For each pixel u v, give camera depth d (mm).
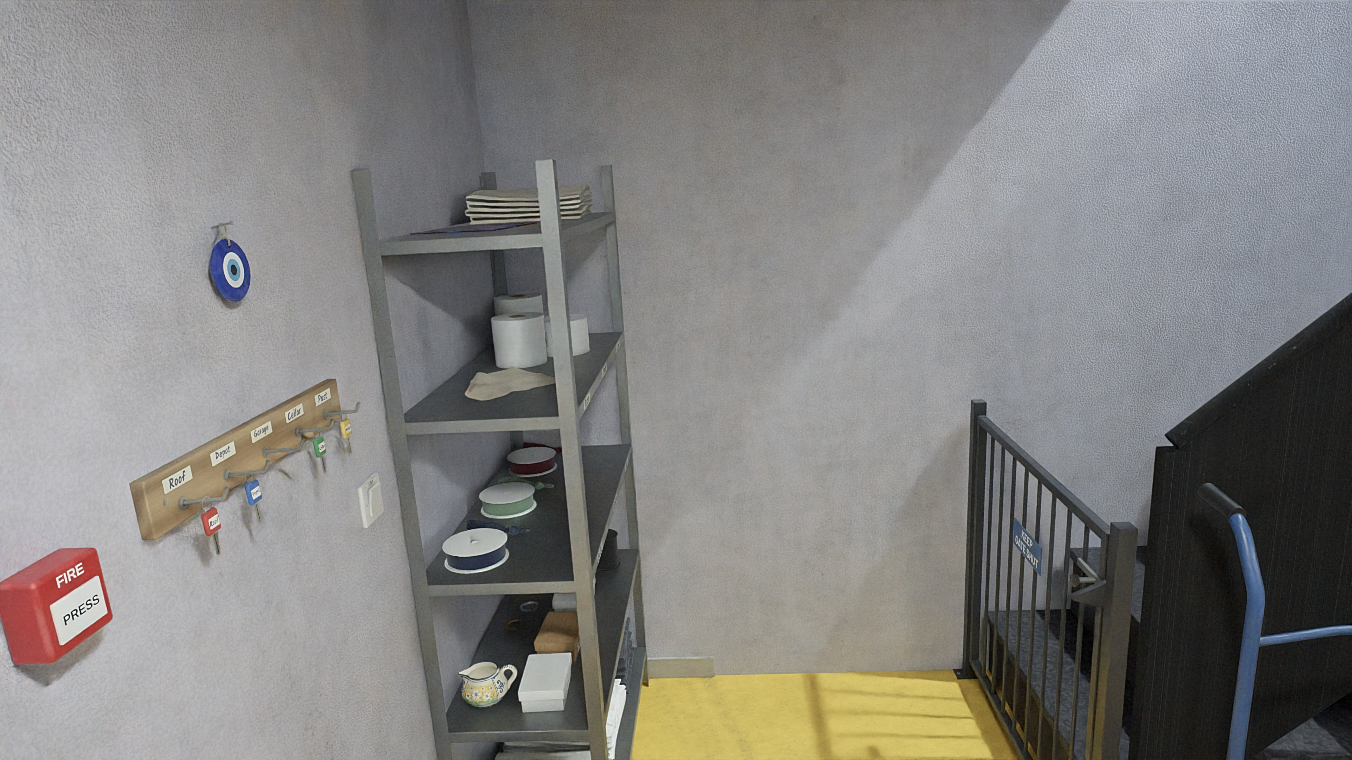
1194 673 1767
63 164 907
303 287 1419
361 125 1682
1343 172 2461
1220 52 2396
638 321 2666
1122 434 2686
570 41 2468
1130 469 2713
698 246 2599
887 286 2603
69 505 895
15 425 831
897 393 2686
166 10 1091
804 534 2821
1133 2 2374
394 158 1848
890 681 2876
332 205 1540
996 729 2604
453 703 2036
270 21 1349
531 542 2026
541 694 1967
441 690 1896
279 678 1292
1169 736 1806
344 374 1559
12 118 844
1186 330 2595
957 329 2626
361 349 1637
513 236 1638
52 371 880
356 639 1561
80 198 929
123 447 979
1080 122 2460
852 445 2736
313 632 1402
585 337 2341
